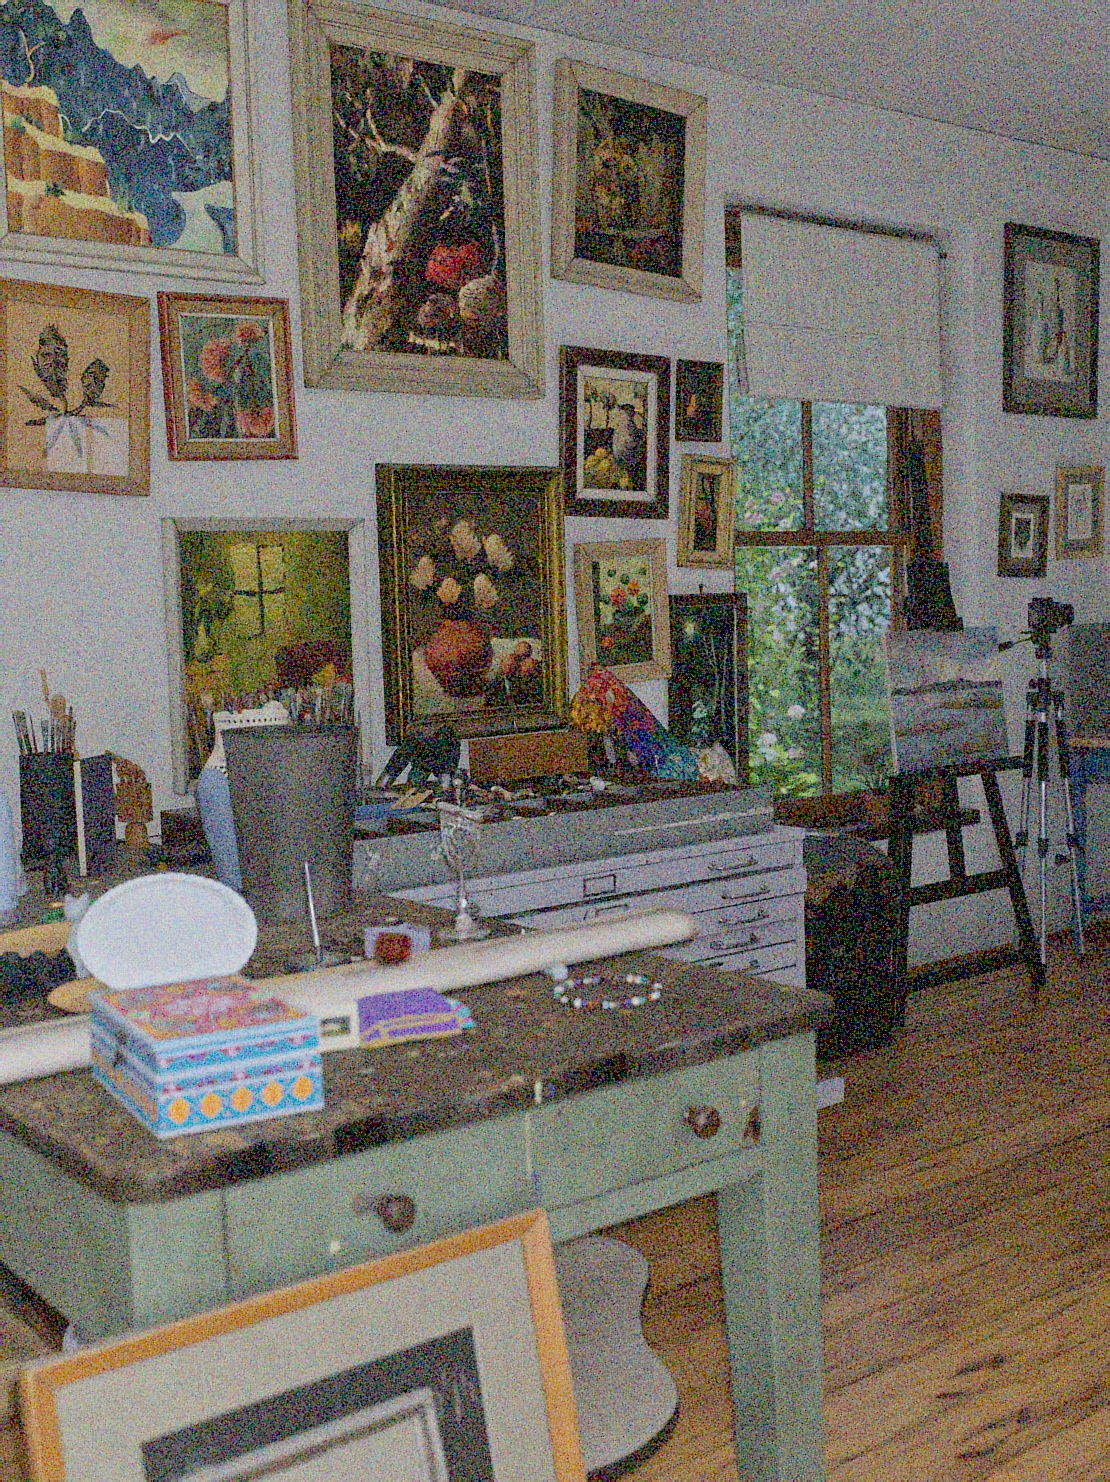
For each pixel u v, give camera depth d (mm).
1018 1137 3718
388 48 3954
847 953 4387
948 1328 2767
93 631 3617
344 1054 1787
